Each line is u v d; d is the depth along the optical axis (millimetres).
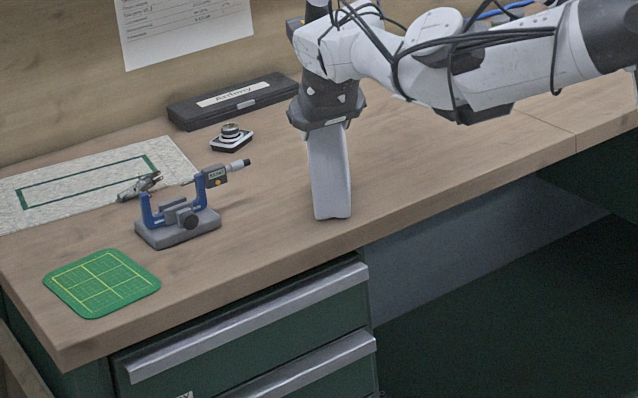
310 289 1712
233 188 1928
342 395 1832
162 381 1622
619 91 2182
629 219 2627
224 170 1810
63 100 2150
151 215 1757
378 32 1426
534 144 1984
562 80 1217
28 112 2114
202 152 2089
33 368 1886
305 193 1884
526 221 3029
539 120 2084
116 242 1777
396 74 1341
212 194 1913
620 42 1169
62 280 1669
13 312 2061
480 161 1939
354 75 1455
